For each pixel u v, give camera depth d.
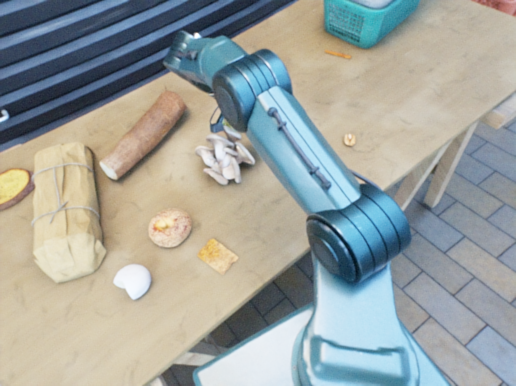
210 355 1.038
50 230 0.763
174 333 0.707
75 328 0.727
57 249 0.751
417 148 0.913
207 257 0.783
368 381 0.412
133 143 0.901
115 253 0.809
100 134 1.011
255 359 0.502
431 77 1.044
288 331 0.519
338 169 0.460
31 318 0.745
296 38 1.188
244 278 0.756
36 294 0.771
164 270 0.778
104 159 0.879
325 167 0.459
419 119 0.964
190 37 0.656
